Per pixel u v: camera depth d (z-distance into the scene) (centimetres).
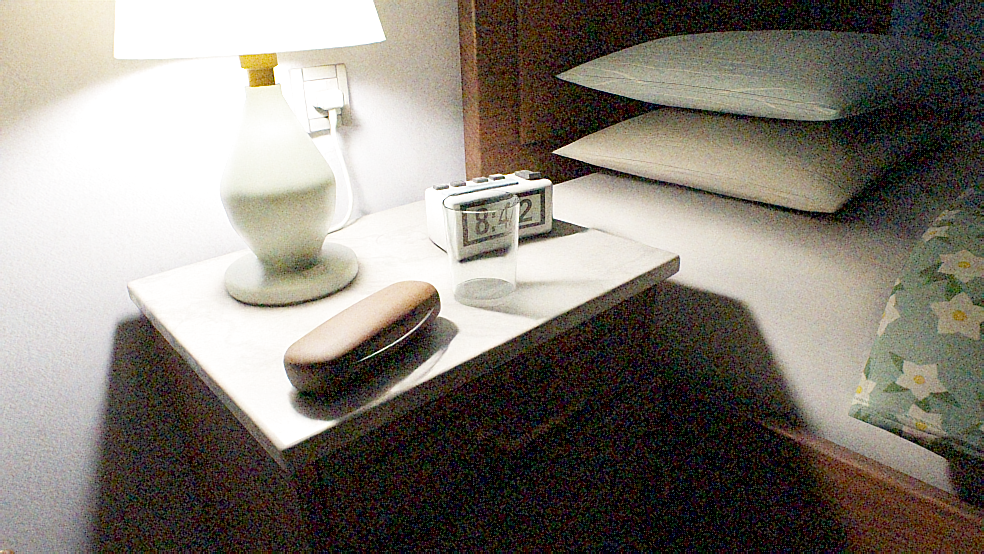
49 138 60.7
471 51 86.2
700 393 77.9
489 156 92.8
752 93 74.0
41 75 58.8
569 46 96.6
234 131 73.0
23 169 59.9
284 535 52.4
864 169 77.4
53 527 70.9
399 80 86.1
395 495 52.0
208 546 85.9
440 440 53.9
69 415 69.0
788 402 72.8
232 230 76.1
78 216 64.4
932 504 59.8
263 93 57.6
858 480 65.0
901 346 56.0
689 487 83.1
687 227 79.1
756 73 75.0
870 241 71.3
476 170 92.8
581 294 61.1
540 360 61.0
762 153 78.2
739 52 80.4
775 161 76.6
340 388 47.4
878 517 64.4
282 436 42.3
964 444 53.2
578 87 100.5
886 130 87.7
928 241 59.1
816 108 67.6
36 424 66.9
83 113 62.1
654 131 89.7
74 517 72.3
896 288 58.0
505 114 92.6
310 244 62.5
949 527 59.2
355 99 82.4
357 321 48.7
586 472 68.2
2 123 57.8
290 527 50.1
